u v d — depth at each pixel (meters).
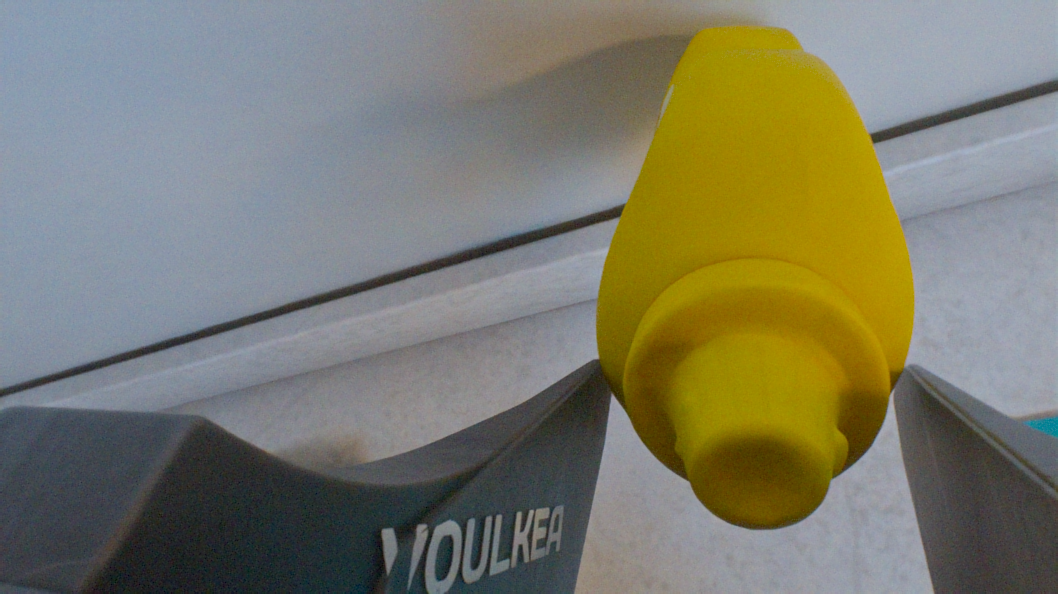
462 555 0.080
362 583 0.062
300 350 0.438
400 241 0.373
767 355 0.097
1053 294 0.338
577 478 0.127
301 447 0.474
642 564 0.374
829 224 0.113
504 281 0.374
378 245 0.374
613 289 0.128
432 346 0.457
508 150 0.303
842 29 0.256
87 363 0.487
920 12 0.252
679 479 0.379
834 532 0.345
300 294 0.423
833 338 0.100
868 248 0.113
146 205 0.303
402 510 0.068
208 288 0.395
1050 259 0.342
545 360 0.426
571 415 0.121
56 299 0.381
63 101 0.234
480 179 0.323
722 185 0.118
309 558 0.054
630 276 0.124
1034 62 0.294
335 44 0.227
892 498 0.340
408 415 0.450
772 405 0.089
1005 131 0.301
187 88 0.237
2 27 0.201
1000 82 0.305
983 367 0.340
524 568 0.101
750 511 0.092
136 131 0.254
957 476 0.099
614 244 0.129
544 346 0.428
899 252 0.116
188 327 0.449
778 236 0.112
